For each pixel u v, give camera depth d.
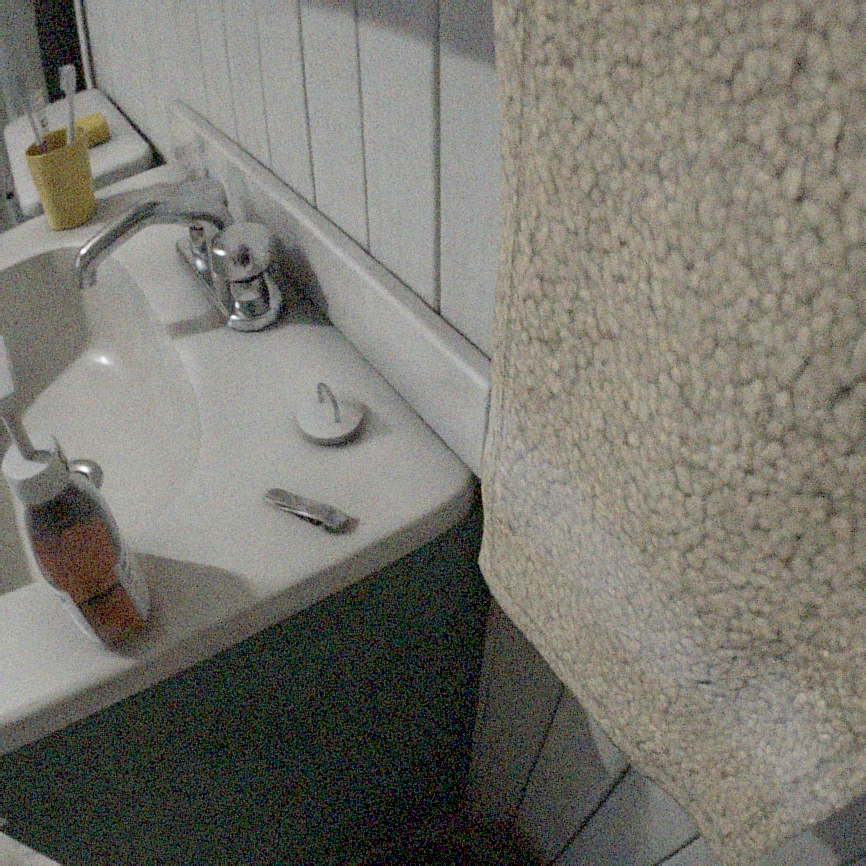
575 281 0.193
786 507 0.155
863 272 0.112
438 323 0.449
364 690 0.573
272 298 0.580
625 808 0.538
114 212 0.727
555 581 0.275
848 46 0.091
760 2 0.102
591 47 0.147
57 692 0.365
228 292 0.588
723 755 0.228
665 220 0.152
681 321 0.160
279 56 0.494
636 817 0.527
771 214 0.125
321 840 0.793
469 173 0.369
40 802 0.420
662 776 0.262
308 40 0.447
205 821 0.581
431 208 0.417
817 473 0.143
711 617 0.196
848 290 0.117
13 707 0.355
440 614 0.560
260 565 0.429
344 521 0.447
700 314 0.153
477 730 0.798
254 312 0.568
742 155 0.125
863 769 0.159
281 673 0.485
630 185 0.159
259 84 0.550
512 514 0.285
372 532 0.445
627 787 0.518
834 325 0.123
